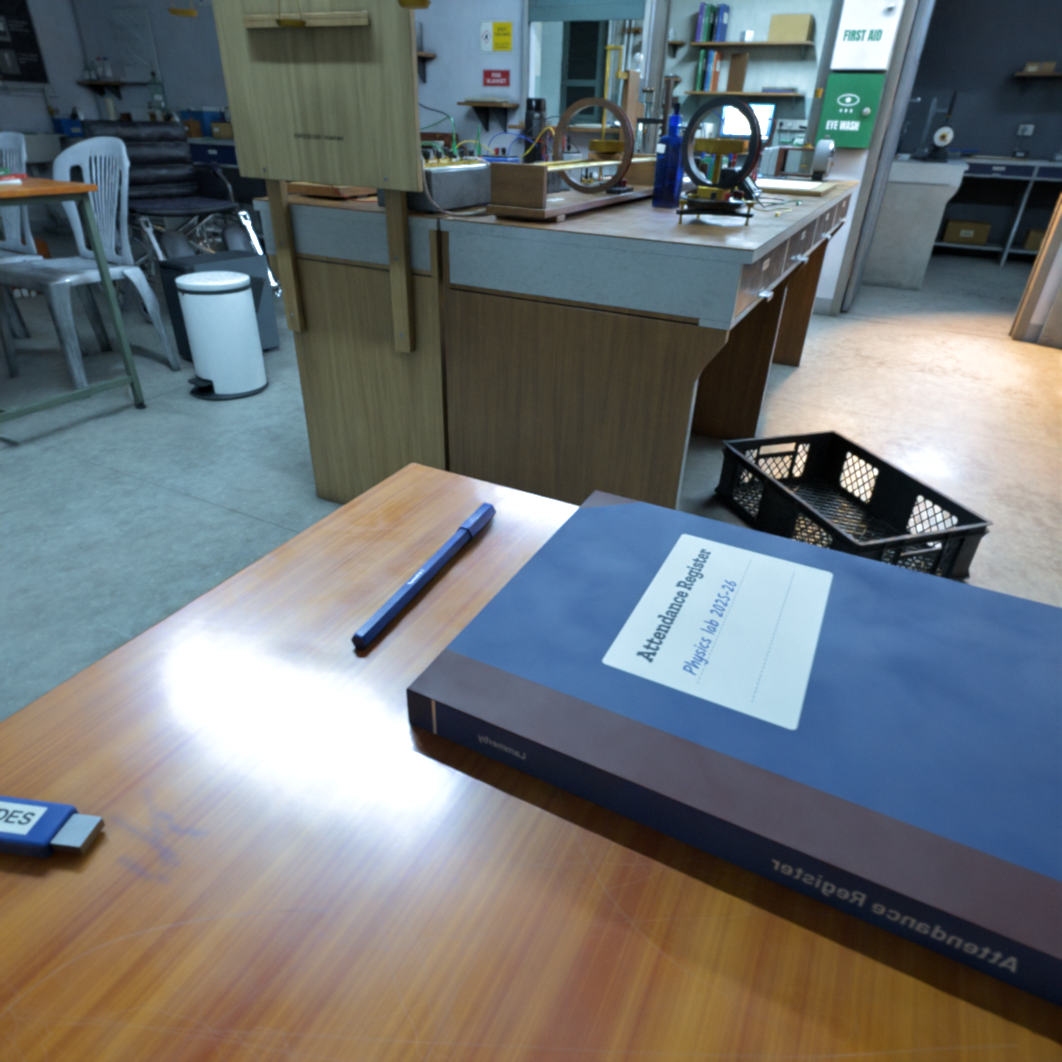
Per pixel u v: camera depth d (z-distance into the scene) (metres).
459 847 0.253
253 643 0.345
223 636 0.349
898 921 0.227
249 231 3.630
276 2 1.382
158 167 3.708
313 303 1.735
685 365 1.373
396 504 0.472
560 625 0.333
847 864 0.230
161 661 0.332
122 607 1.580
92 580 1.666
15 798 0.256
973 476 2.316
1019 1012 0.211
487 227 1.434
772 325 2.270
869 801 0.251
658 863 0.250
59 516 1.918
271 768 0.280
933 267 5.831
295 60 1.419
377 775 0.279
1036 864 0.232
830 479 2.208
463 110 4.682
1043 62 5.566
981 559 1.867
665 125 2.884
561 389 1.524
